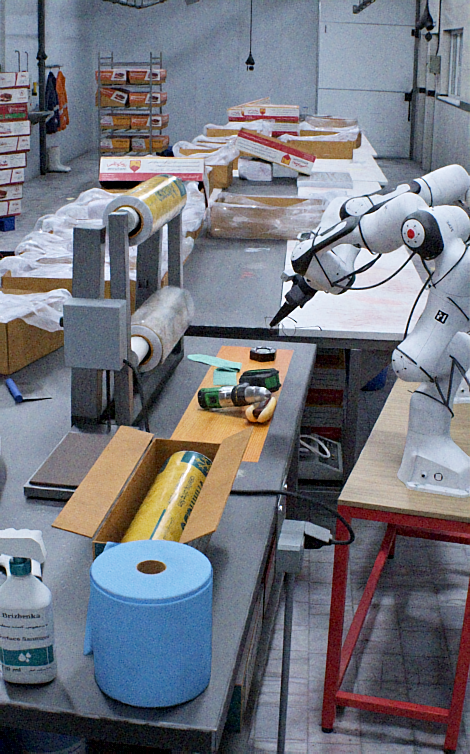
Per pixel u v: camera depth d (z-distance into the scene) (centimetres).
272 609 295.2
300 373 306.1
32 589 149.8
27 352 307.5
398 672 301.1
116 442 206.5
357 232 252.7
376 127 1709.7
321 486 378.8
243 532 206.5
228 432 259.0
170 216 269.1
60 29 1478.2
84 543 200.4
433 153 1445.1
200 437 255.4
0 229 994.3
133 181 597.0
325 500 418.1
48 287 352.0
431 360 242.6
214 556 196.6
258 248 488.9
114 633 146.6
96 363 241.7
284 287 412.3
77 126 1639.6
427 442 253.0
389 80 1681.0
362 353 357.7
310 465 379.5
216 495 181.0
